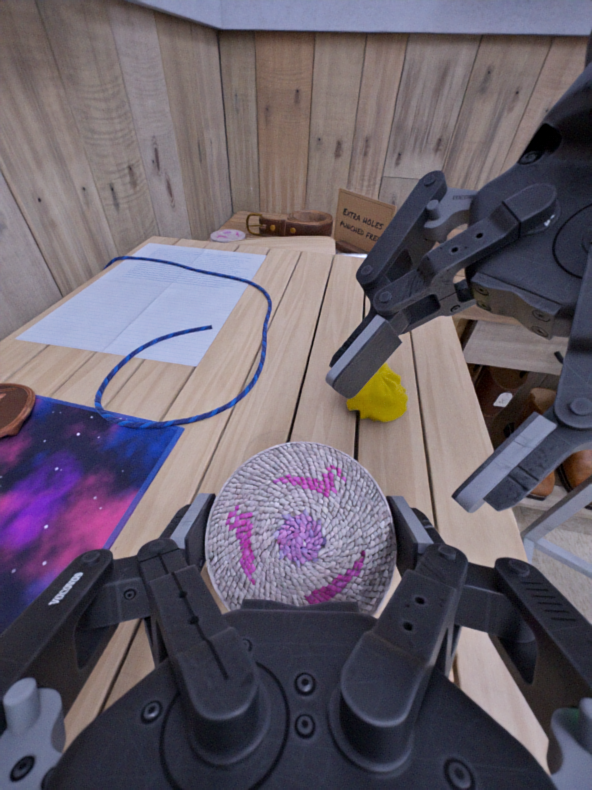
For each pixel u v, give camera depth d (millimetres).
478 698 158
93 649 93
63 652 80
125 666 163
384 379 278
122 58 493
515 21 653
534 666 88
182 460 251
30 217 391
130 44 505
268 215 962
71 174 437
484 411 1096
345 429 277
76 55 419
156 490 232
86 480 233
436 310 148
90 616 98
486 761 54
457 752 55
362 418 280
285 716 60
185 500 227
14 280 385
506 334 661
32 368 323
